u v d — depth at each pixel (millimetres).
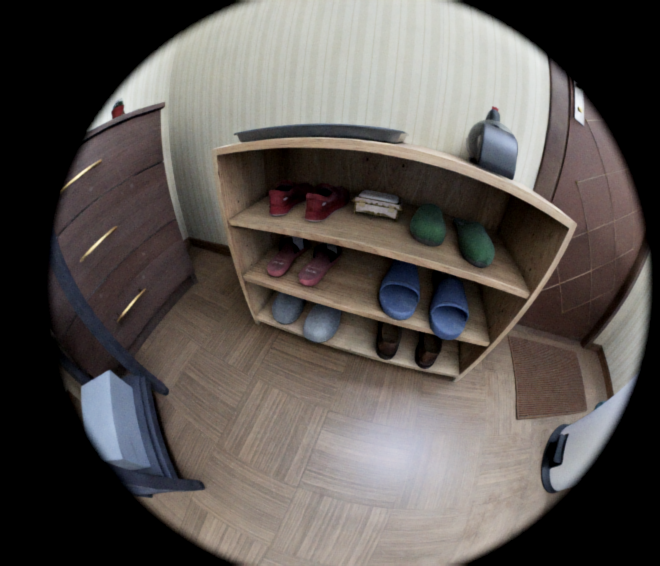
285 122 481
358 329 636
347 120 447
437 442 410
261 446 377
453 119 361
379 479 339
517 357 598
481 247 318
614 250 284
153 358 474
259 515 217
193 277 749
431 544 149
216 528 131
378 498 296
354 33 237
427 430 440
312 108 438
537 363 565
